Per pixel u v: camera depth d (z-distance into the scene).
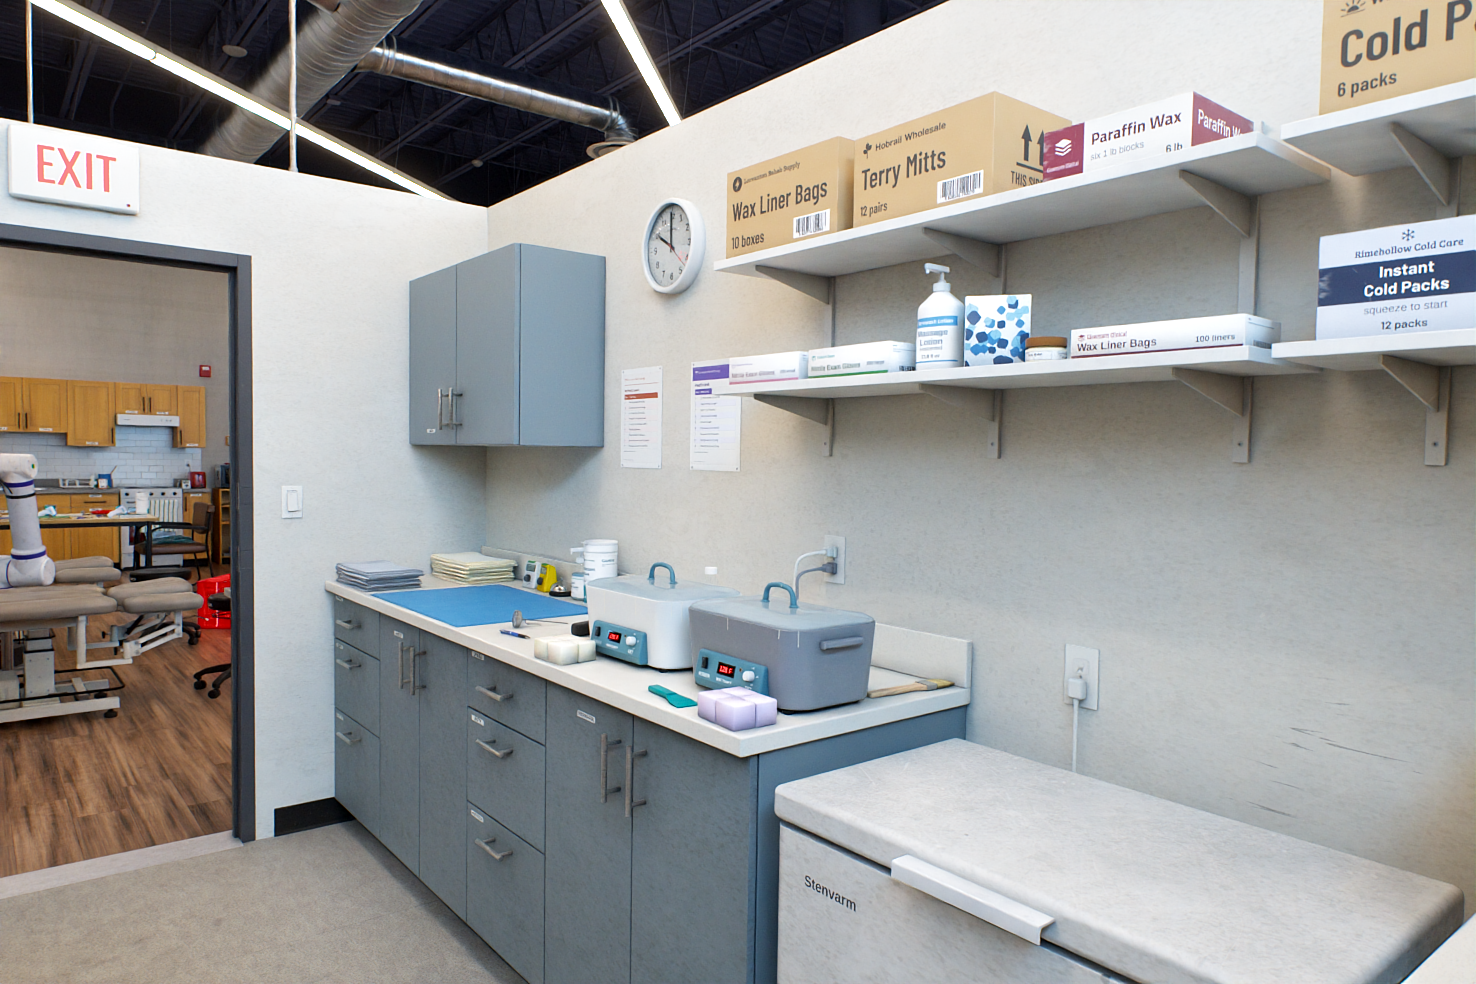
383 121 12.300
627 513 3.075
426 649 2.826
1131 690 1.754
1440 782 1.388
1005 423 1.956
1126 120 1.487
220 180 3.255
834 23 9.296
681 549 2.847
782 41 8.992
